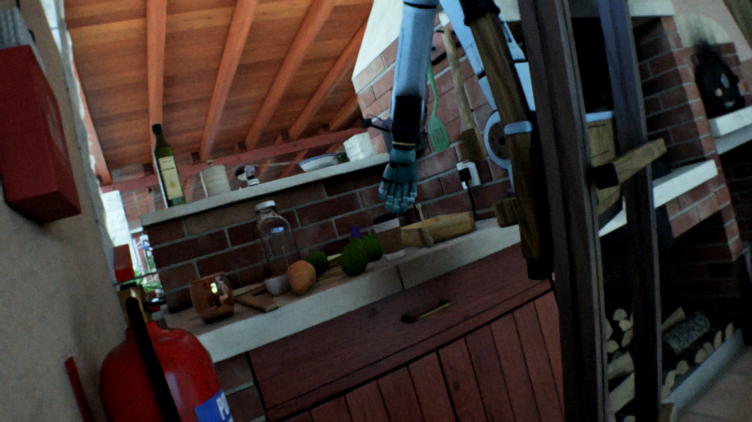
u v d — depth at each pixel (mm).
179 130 5092
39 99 469
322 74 5003
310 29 3704
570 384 586
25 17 845
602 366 580
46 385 408
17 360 350
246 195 1584
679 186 1571
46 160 463
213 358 857
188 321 1126
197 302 963
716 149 1797
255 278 1610
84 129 1613
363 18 4072
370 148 6836
